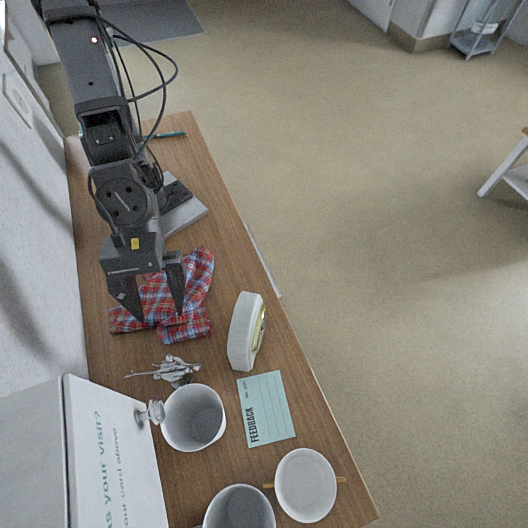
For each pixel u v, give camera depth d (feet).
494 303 5.107
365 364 4.606
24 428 0.799
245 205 6.178
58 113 7.711
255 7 10.783
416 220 5.992
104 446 0.925
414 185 6.466
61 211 2.471
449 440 4.107
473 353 4.689
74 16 1.378
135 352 2.053
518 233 5.834
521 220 5.993
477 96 8.078
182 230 2.565
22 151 2.157
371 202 6.224
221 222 2.607
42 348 1.593
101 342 2.087
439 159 6.871
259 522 1.596
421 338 4.806
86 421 0.872
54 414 0.815
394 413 4.269
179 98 8.049
